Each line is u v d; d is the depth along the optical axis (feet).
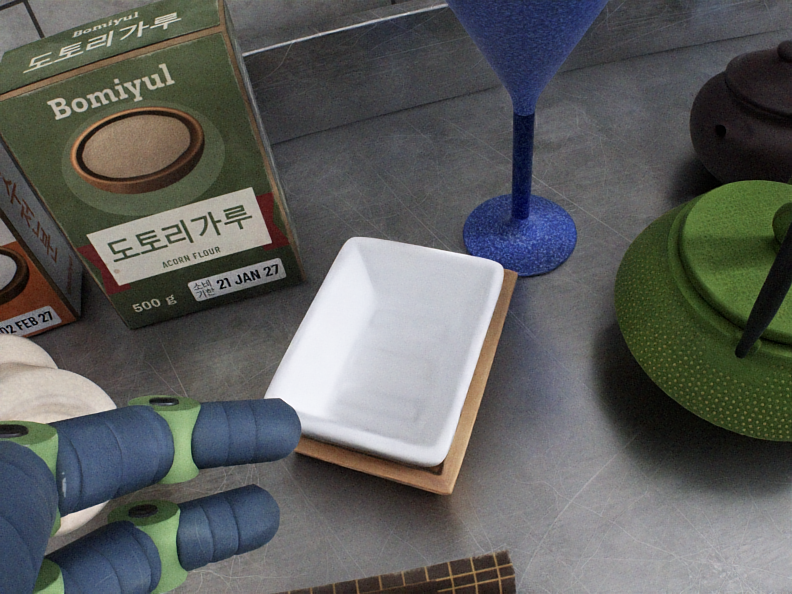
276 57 1.410
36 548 0.232
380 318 1.105
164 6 0.925
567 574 0.881
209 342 1.220
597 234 1.277
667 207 1.303
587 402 1.049
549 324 1.156
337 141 1.563
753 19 1.649
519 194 1.193
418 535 0.945
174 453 0.398
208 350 1.208
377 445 0.869
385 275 1.123
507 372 1.104
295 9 1.465
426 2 1.436
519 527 0.934
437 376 1.027
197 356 1.202
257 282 1.248
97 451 0.336
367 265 1.126
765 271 0.853
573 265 1.234
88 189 0.989
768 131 1.132
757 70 1.134
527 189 1.185
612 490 0.950
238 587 0.922
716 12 1.605
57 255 1.260
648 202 1.317
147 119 0.927
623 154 1.420
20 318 1.234
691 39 1.657
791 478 0.917
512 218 1.254
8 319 1.225
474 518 0.951
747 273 0.857
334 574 0.921
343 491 1.003
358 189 1.442
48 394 0.774
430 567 0.842
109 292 1.166
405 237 1.332
